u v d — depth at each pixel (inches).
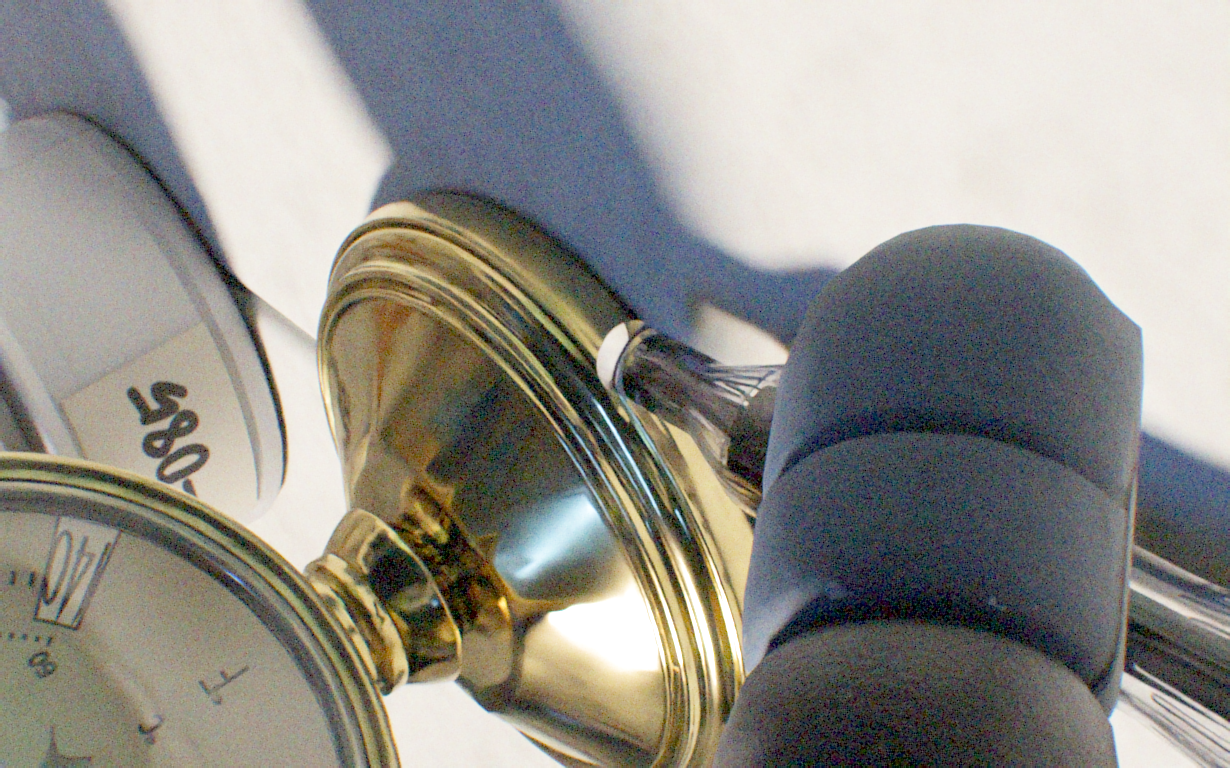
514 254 8.83
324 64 9.70
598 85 8.20
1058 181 6.63
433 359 9.03
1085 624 4.44
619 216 8.50
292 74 9.96
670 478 8.57
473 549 9.05
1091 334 4.73
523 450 8.81
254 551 9.00
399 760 8.69
